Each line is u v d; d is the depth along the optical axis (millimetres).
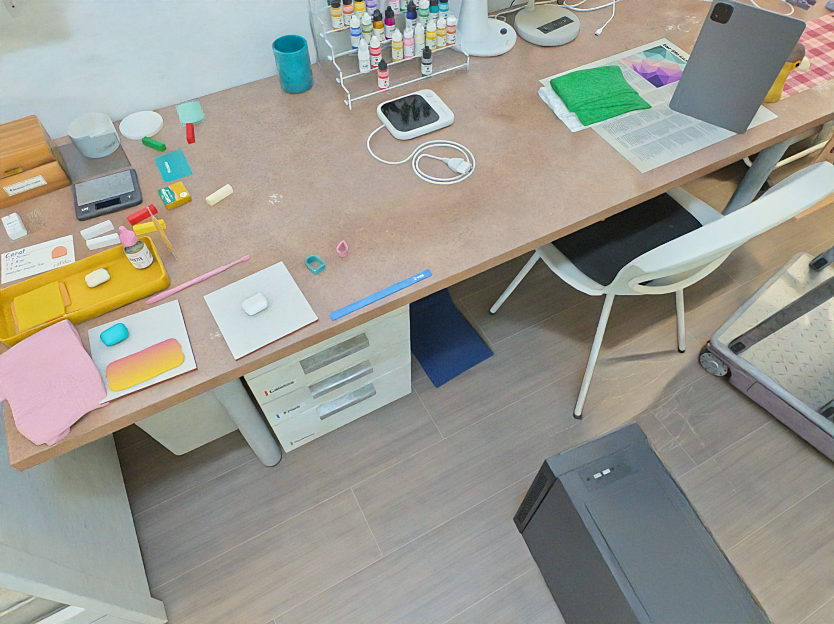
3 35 1059
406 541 1451
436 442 1604
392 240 1058
